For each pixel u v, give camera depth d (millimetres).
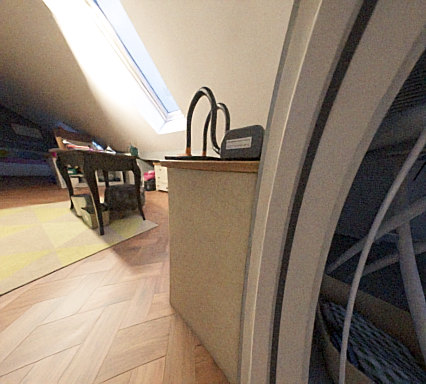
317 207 193
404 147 464
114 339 584
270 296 249
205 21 990
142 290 756
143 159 3694
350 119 165
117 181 4075
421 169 1276
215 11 942
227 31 980
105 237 1240
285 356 269
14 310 726
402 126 292
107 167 1273
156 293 739
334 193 181
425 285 1013
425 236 1364
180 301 624
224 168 345
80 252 1054
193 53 1150
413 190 1340
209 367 517
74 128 4023
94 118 2929
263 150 250
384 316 687
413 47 165
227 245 400
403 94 1216
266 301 256
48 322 662
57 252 1067
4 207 1975
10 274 912
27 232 1351
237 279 400
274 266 234
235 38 989
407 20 147
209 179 397
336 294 756
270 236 228
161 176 3136
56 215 1712
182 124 2104
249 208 334
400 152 577
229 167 336
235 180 344
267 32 921
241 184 336
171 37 1138
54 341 603
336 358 497
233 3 894
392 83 171
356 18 159
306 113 175
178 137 2229
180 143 2368
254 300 286
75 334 612
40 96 3114
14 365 568
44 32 1698
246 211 341
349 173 194
